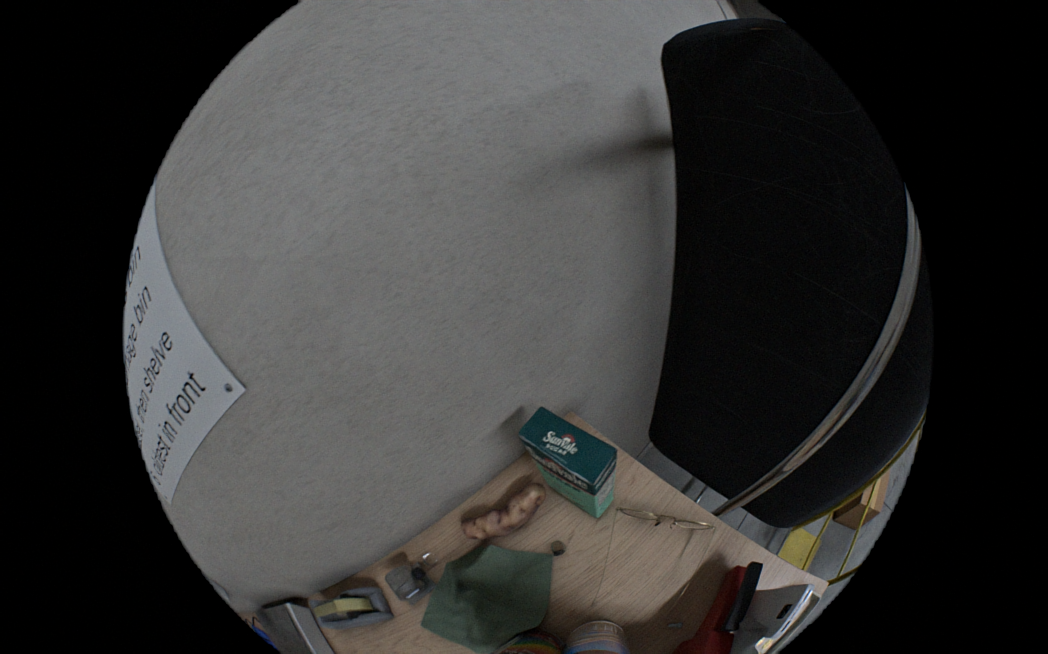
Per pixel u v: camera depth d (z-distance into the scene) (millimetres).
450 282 221
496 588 249
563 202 261
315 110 97
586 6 146
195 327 87
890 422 101
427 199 179
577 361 399
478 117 170
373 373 206
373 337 195
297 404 167
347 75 96
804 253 192
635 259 392
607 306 392
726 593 152
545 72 178
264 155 89
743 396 370
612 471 236
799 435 287
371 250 169
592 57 193
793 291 226
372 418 220
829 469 232
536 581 258
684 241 336
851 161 77
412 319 212
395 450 251
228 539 108
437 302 221
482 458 350
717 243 287
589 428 418
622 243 354
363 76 104
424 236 191
